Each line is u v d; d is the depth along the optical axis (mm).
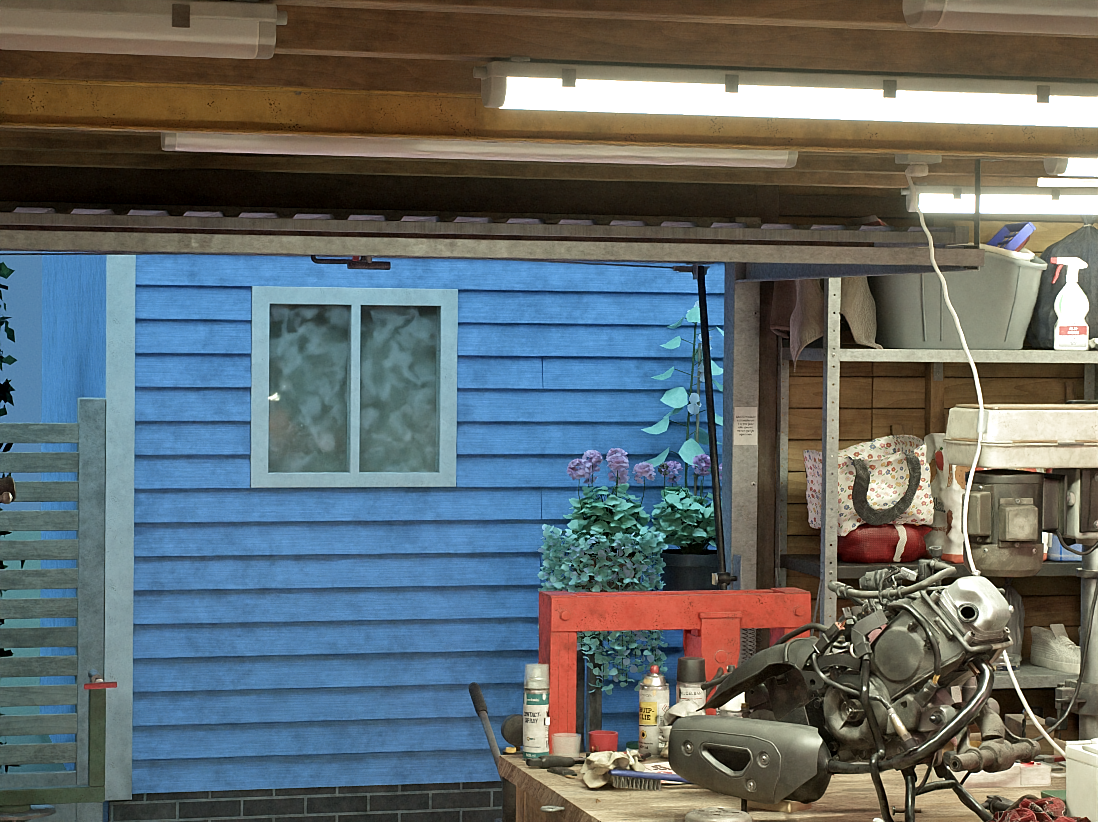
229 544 9173
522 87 4056
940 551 4745
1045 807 4679
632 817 4919
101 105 4523
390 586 9316
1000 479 5287
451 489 9376
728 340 7871
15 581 8993
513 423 9426
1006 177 7504
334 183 7557
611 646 8864
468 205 7657
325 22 3978
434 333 9411
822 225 6121
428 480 9337
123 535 9072
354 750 9301
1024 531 5246
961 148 4922
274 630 9227
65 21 3290
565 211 7731
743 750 4722
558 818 5274
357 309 9256
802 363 7977
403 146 5235
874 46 4200
